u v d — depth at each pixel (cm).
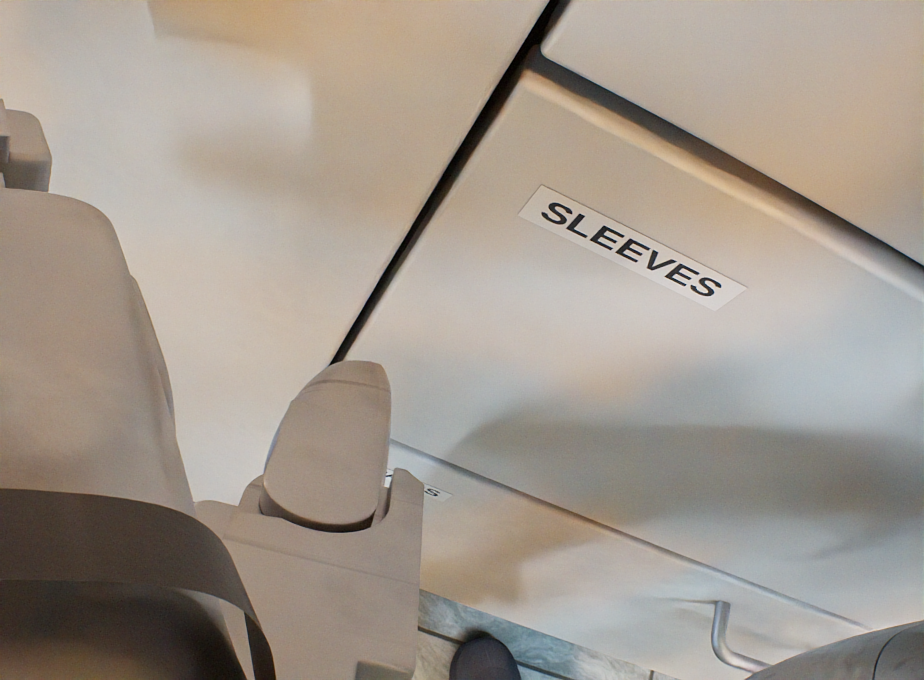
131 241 35.7
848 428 33.0
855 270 25.2
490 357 35.9
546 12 34.9
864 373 29.6
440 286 32.3
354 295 34.6
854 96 20.0
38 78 27.8
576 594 62.9
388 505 10.7
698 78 20.9
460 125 24.7
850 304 26.7
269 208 30.9
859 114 20.4
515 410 39.5
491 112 25.6
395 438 46.2
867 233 25.4
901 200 22.3
